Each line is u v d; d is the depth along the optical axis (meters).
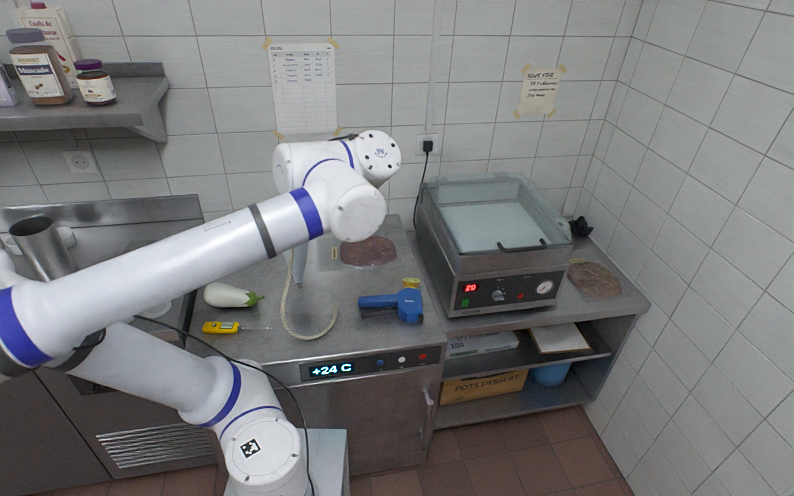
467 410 1.949
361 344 1.300
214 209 1.698
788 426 1.187
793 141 1.108
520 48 1.555
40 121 1.089
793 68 1.093
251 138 1.561
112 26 1.280
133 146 1.495
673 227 1.504
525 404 1.984
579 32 1.560
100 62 1.117
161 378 0.873
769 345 1.216
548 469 1.906
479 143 1.752
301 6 1.344
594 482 1.868
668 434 1.613
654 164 1.560
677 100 1.437
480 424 2.067
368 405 1.443
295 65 1.442
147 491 1.765
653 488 1.715
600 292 1.641
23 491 1.595
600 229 1.893
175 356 0.908
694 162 1.396
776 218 1.166
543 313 1.563
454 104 1.633
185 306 1.360
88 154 1.473
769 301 1.204
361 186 0.698
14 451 1.455
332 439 1.271
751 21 1.181
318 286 1.492
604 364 1.903
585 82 1.682
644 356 1.700
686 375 1.508
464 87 1.601
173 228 1.637
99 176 1.533
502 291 1.475
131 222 1.646
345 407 1.425
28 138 1.415
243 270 1.541
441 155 1.754
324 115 1.560
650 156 1.575
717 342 1.376
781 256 1.162
